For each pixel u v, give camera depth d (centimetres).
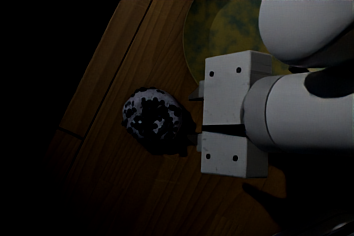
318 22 31.6
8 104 156.5
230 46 66.7
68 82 157.1
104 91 66.7
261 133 43.7
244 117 44.8
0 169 156.2
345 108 36.0
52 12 157.3
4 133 156.4
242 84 48.3
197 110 67.0
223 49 66.6
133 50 66.9
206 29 66.3
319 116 37.9
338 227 58.1
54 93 157.0
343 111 36.1
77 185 66.5
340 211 64.0
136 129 63.9
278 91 42.1
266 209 67.1
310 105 38.7
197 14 65.5
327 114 37.3
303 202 67.3
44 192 66.3
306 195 67.3
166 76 67.0
